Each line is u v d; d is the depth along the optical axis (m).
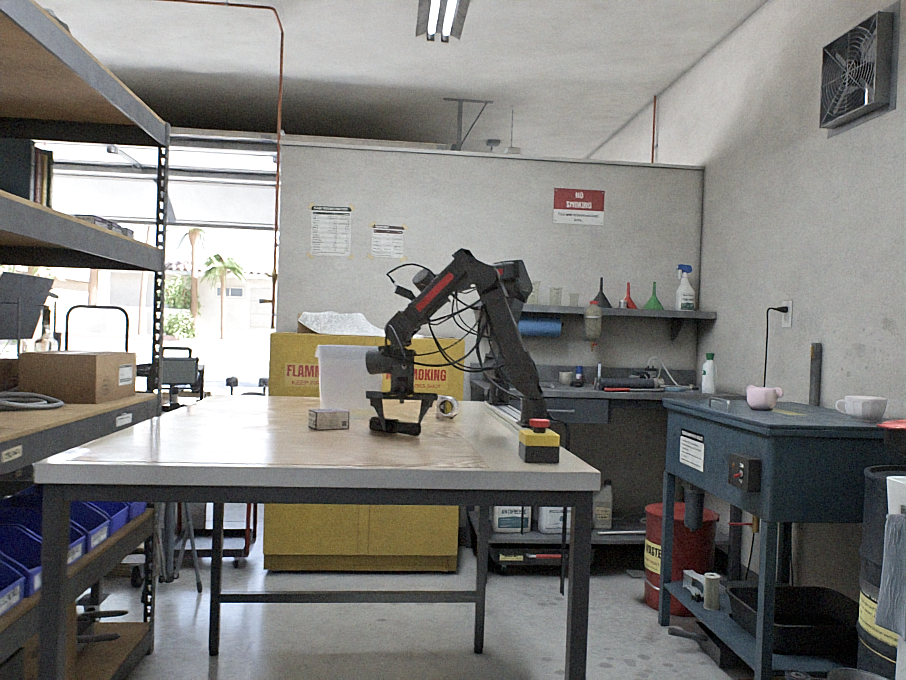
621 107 4.874
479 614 2.524
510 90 4.616
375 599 2.486
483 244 3.793
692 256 3.904
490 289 1.681
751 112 3.406
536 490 1.283
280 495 1.238
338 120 5.417
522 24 3.631
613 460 3.879
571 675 1.294
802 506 2.088
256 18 3.673
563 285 3.838
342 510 3.246
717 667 2.486
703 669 2.467
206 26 3.794
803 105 2.973
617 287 3.867
